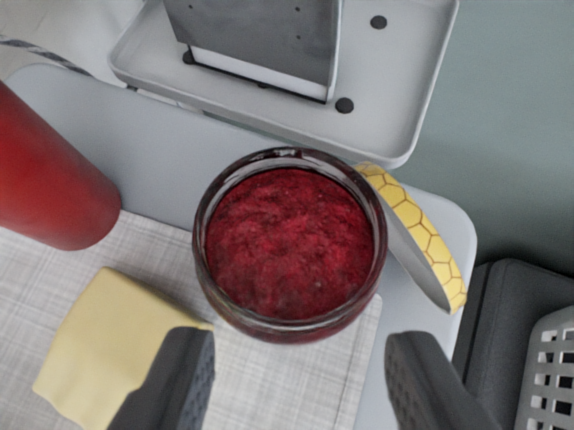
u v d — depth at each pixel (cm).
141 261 21.7
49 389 16.7
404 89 29.1
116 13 43.7
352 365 19.4
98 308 16.9
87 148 24.9
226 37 23.6
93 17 40.7
